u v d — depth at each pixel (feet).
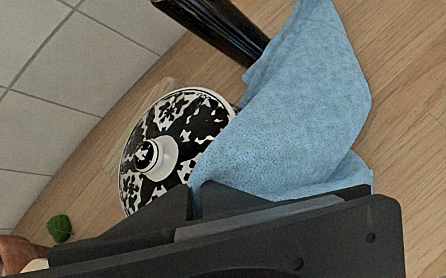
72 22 0.686
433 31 0.808
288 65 0.672
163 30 0.902
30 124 0.743
